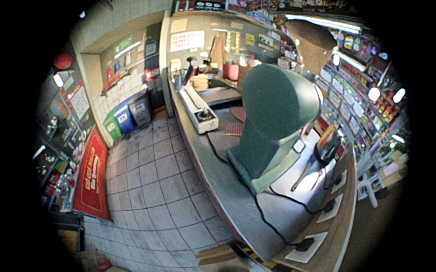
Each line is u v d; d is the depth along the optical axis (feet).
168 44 2.690
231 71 2.431
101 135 2.943
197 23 2.166
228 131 1.306
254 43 4.326
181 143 4.809
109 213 1.297
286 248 0.367
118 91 3.578
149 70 3.939
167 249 1.625
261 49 4.842
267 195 0.839
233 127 1.355
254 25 2.857
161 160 4.159
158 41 2.914
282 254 0.300
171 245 1.843
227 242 2.265
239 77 1.839
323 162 0.996
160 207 2.869
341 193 0.287
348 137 1.687
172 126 5.518
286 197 0.796
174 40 2.646
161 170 3.863
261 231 0.609
